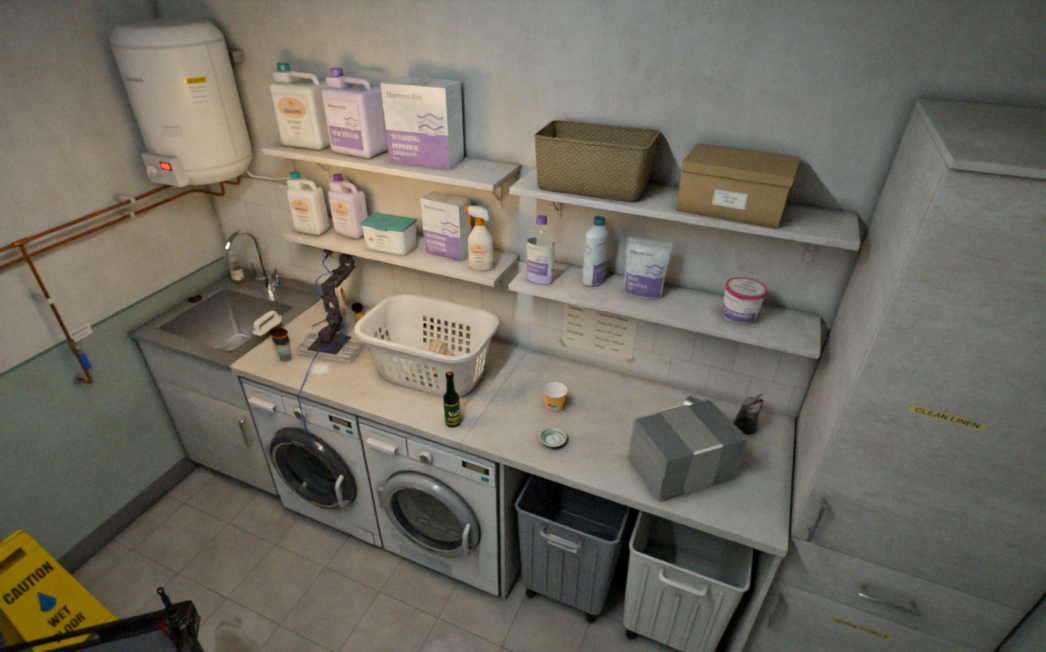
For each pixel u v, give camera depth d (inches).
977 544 59.98
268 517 115.10
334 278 97.62
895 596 67.77
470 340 95.16
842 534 66.30
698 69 67.95
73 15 85.21
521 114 79.54
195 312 112.34
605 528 109.24
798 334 72.88
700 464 71.47
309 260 111.51
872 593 68.93
